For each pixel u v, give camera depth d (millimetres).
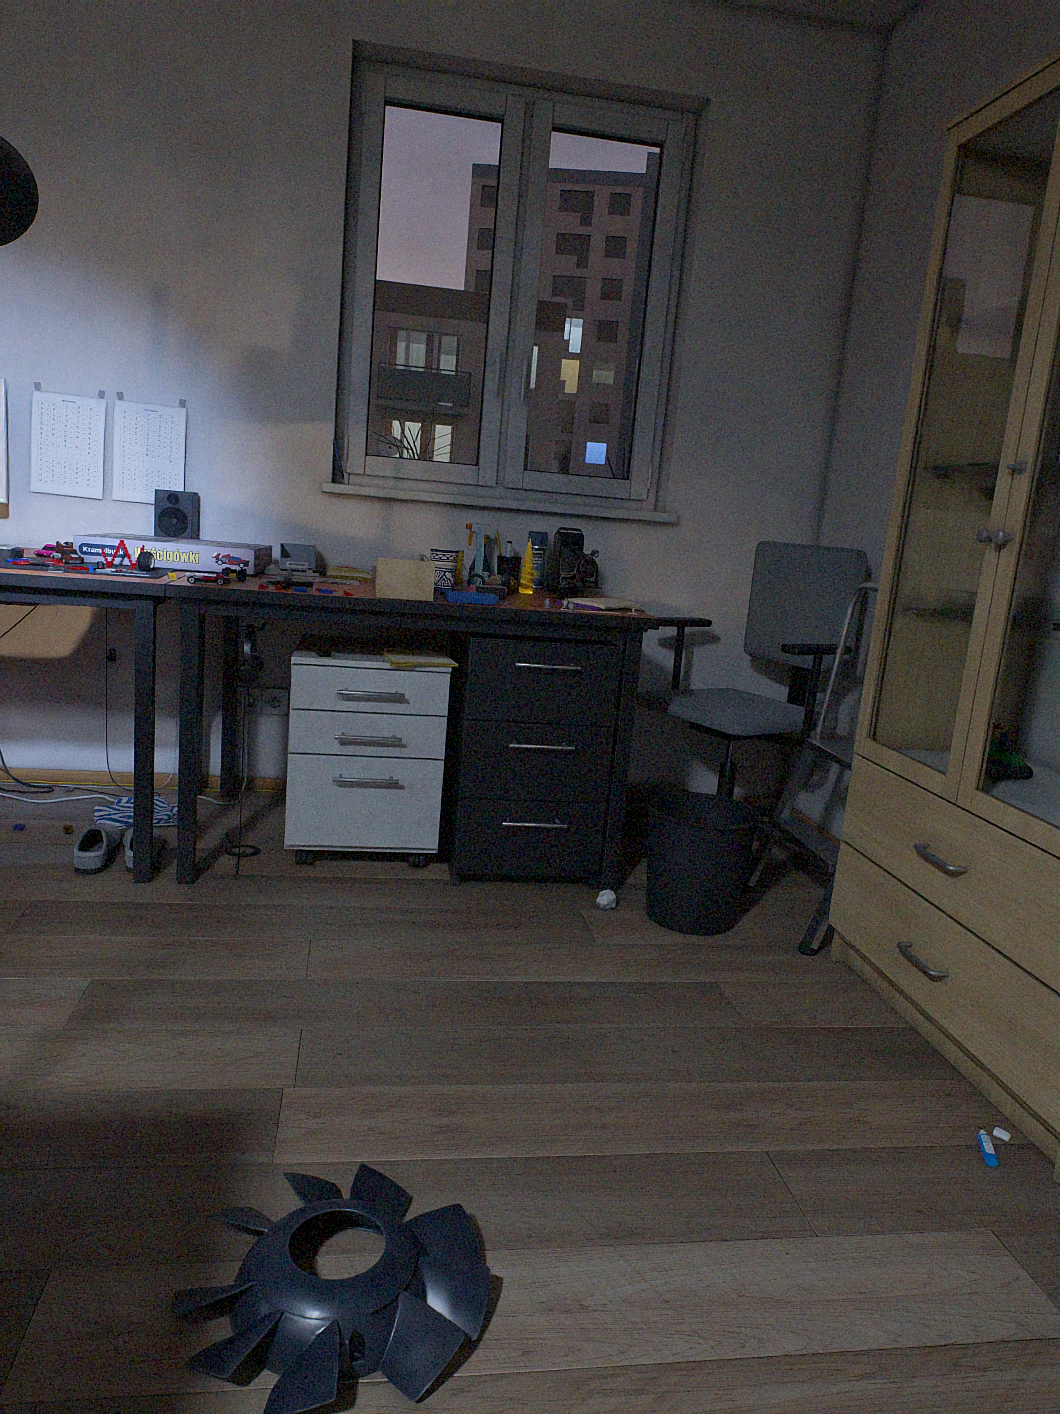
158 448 2991
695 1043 1889
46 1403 1044
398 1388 1086
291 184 2919
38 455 2947
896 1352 1206
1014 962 1670
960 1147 1633
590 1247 1336
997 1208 1488
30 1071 1619
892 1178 1537
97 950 2052
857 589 2574
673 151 3166
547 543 3150
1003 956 1691
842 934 2234
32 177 1269
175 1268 1238
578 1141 1561
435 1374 1088
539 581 3152
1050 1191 1540
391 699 2506
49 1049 1685
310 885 2492
